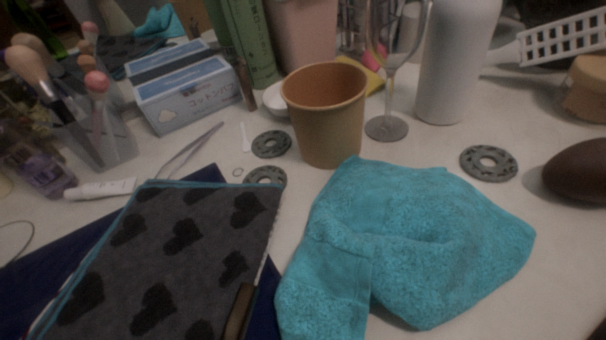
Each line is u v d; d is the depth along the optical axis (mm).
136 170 399
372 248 205
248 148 394
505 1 499
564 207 270
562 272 231
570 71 333
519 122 357
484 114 377
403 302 202
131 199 339
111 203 361
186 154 408
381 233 256
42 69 362
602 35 315
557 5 348
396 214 255
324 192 315
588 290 220
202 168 381
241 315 79
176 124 447
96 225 337
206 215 305
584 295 218
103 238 304
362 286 206
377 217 263
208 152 404
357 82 328
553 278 229
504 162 310
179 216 308
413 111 402
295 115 300
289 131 411
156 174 387
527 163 311
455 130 363
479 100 398
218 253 271
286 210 314
